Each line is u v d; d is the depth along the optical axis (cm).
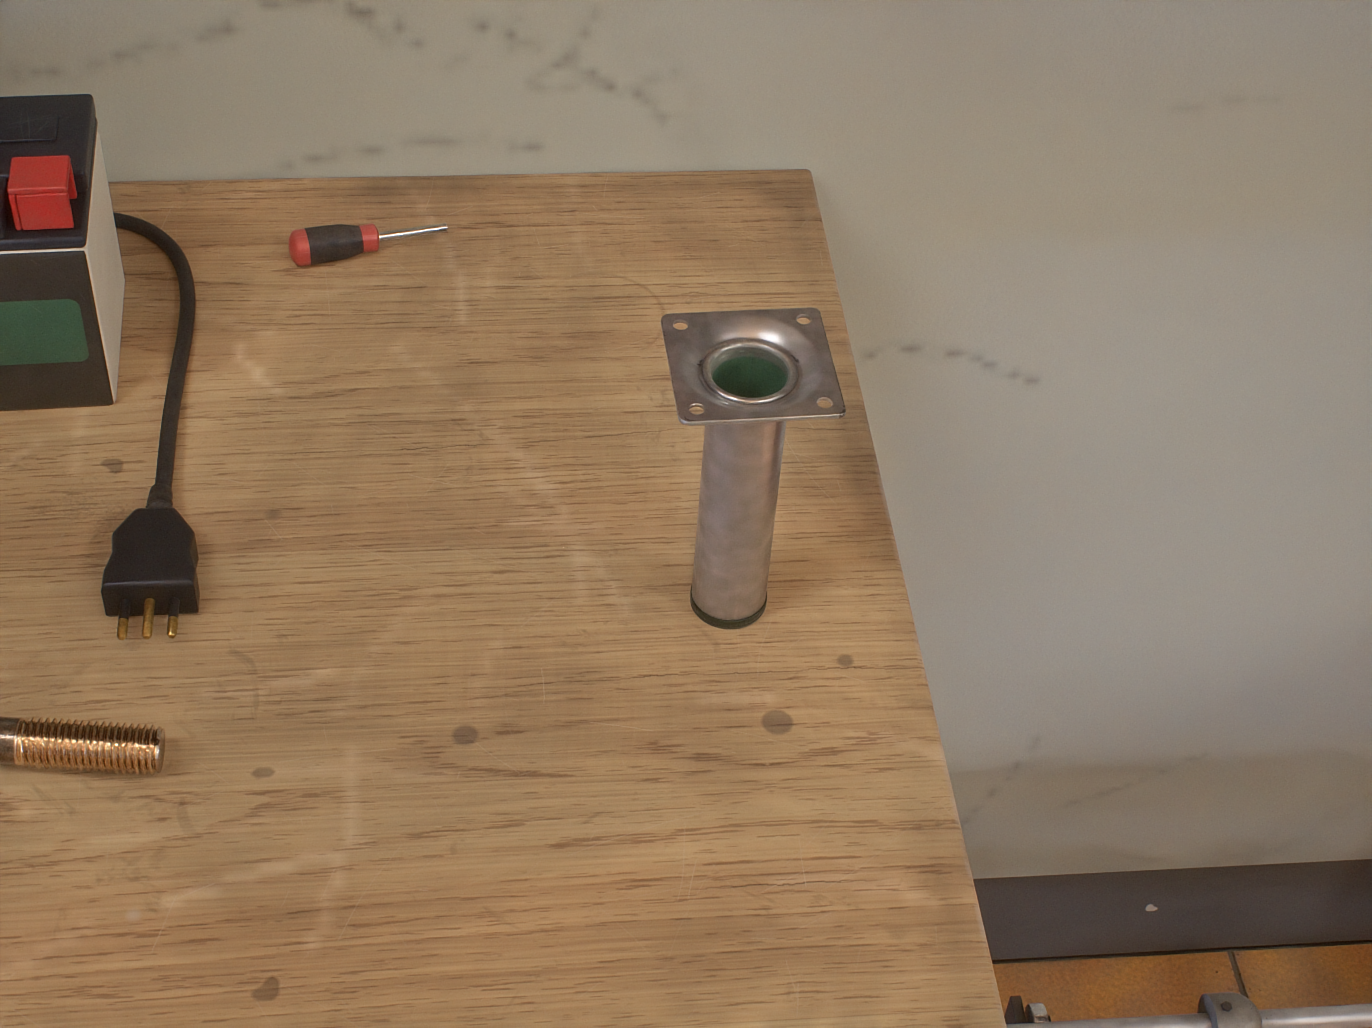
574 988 74.8
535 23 101.4
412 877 77.7
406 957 75.3
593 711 83.4
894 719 83.8
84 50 100.3
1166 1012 162.0
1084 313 117.8
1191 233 114.4
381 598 87.0
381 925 76.2
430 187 106.1
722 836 79.6
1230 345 120.5
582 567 88.7
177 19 99.6
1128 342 119.6
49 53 100.2
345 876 77.6
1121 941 164.3
